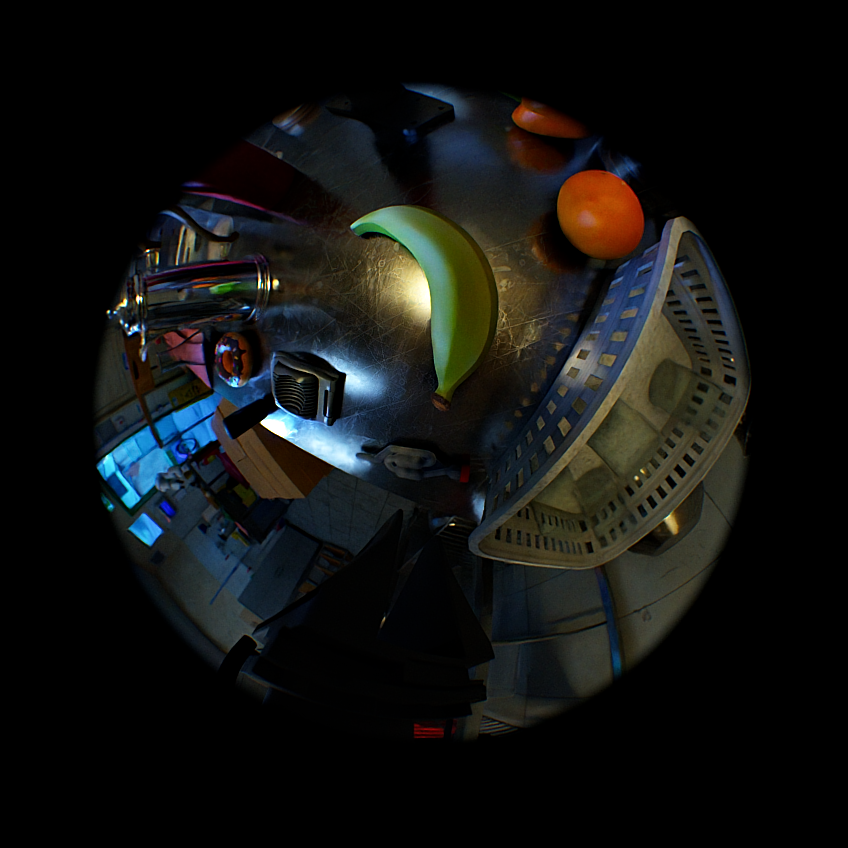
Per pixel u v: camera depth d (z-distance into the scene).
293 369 0.202
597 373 0.101
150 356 0.817
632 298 0.070
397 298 0.167
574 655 0.181
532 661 0.272
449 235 0.100
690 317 0.060
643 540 0.153
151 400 0.936
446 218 0.102
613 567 0.301
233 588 1.434
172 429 3.072
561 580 0.457
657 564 0.170
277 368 0.196
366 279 0.163
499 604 0.658
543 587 0.511
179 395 1.181
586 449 0.193
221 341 0.191
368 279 0.162
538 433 0.160
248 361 0.216
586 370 0.117
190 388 1.315
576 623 0.274
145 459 1.943
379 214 0.107
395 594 0.954
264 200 0.098
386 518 1.759
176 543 1.211
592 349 0.116
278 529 2.599
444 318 0.129
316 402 0.231
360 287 0.167
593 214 0.053
